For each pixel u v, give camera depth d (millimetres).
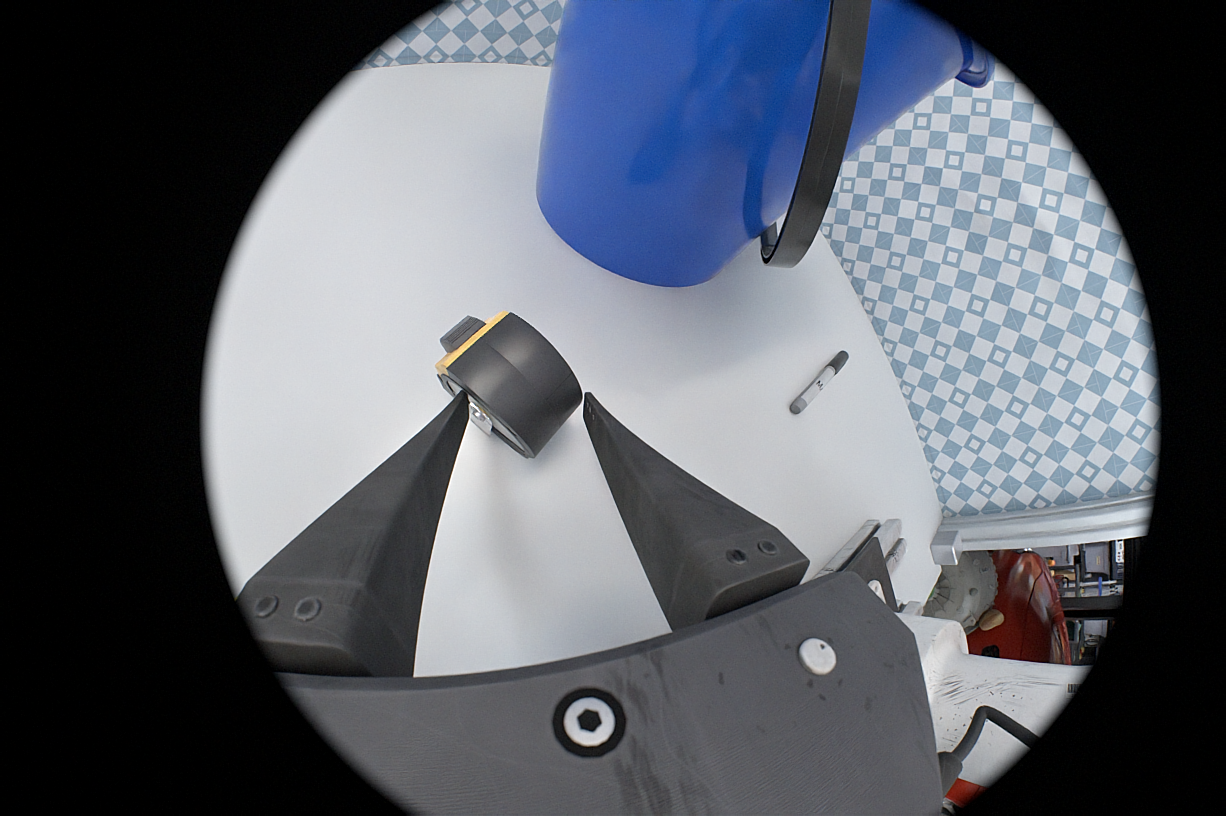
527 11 204
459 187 201
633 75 108
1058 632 1124
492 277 200
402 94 187
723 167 150
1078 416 233
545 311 213
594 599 179
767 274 346
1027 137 179
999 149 212
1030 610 1089
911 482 387
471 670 135
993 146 216
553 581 172
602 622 177
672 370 249
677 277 257
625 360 233
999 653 939
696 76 103
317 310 135
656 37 89
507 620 153
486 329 128
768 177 158
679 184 163
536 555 172
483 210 208
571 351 215
